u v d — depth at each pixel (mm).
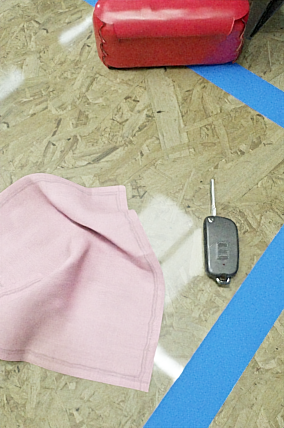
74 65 425
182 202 363
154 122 397
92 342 313
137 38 381
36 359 309
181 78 419
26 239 347
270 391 302
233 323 321
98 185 369
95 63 426
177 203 363
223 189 369
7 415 295
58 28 445
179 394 301
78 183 370
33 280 328
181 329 319
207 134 392
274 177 374
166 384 304
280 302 328
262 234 351
